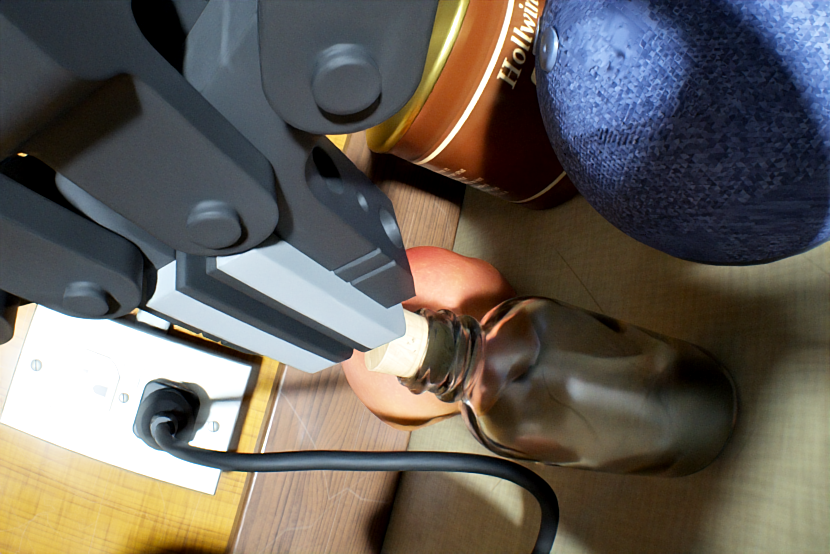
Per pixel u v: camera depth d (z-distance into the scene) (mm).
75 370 231
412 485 270
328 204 59
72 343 236
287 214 57
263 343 71
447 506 231
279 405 276
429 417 192
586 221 219
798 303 113
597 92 102
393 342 106
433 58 196
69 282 51
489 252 292
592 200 123
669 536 120
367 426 287
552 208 248
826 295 106
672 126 89
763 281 127
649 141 94
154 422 192
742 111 80
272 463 142
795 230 88
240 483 275
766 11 75
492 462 145
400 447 289
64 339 235
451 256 218
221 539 261
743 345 125
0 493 230
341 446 280
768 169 81
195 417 233
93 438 226
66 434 222
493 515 197
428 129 213
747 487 106
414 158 237
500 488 201
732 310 134
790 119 76
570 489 165
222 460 146
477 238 312
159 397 211
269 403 282
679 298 155
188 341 290
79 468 249
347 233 62
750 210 88
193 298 59
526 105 205
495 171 227
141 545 246
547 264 235
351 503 271
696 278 152
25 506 232
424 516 245
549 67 116
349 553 262
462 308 193
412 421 193
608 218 123
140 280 55
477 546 197
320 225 60
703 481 119
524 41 199
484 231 307
